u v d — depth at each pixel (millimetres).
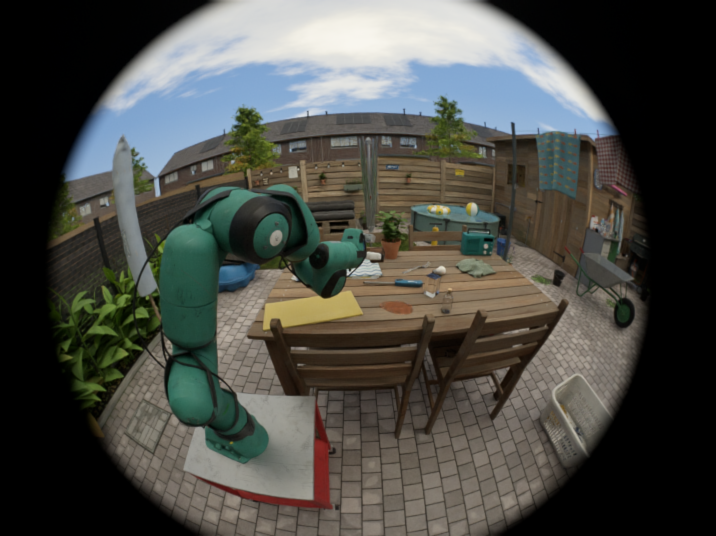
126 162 677
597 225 1840
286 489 367
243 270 2549
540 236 3249
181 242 252
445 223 3460
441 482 681
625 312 1020
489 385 1199
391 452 907
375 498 656
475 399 1128
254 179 4772
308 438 533
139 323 1538
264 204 289
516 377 825
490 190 4748
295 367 740
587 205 1837
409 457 863
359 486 730
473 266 1118
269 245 305
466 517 434
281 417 598
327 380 905
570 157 917
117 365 1166
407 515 535
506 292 914
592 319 1423
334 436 1023
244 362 1541
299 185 4865
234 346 1699
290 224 339
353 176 4775
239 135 5982
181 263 254
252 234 280
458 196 4878
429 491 645
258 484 367
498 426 894
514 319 606
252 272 2672
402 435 999
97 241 1106
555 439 575
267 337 755
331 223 4754
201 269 277
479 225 3277
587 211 1864
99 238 1122
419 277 1109
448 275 1111
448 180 4728
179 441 800
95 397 567
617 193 1572
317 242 505
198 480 599
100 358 862
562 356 1194
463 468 721
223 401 354
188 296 270
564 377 1000
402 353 688
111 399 798
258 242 291
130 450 544
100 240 1139
